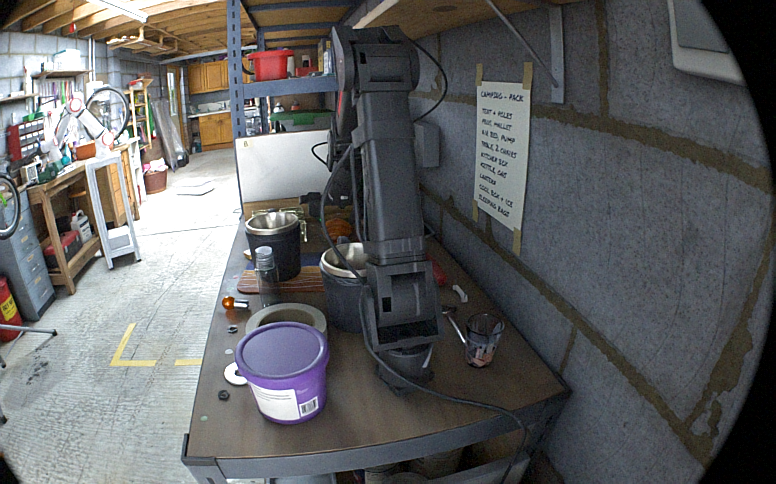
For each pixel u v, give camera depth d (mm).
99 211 2776
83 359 1643
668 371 234
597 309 346
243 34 5667
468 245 680
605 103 296
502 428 380
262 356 368
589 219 353
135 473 1051
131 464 1088
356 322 516
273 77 996
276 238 622
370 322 394
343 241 581
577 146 355
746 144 141
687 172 210
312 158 915
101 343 1799
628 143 277
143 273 2636
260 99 1924
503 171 522
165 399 1468
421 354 396
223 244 3116
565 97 357
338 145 614
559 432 403
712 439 160
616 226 311
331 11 1529
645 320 272
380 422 375
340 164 440
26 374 1414
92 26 2868
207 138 8038
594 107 314
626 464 266
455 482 386
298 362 360
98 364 1626
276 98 2953
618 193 302
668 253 242
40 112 2022
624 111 272
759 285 139
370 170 390
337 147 621
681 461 189
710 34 127
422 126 743
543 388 396
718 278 184
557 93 364
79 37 2871
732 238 168
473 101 583
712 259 190
